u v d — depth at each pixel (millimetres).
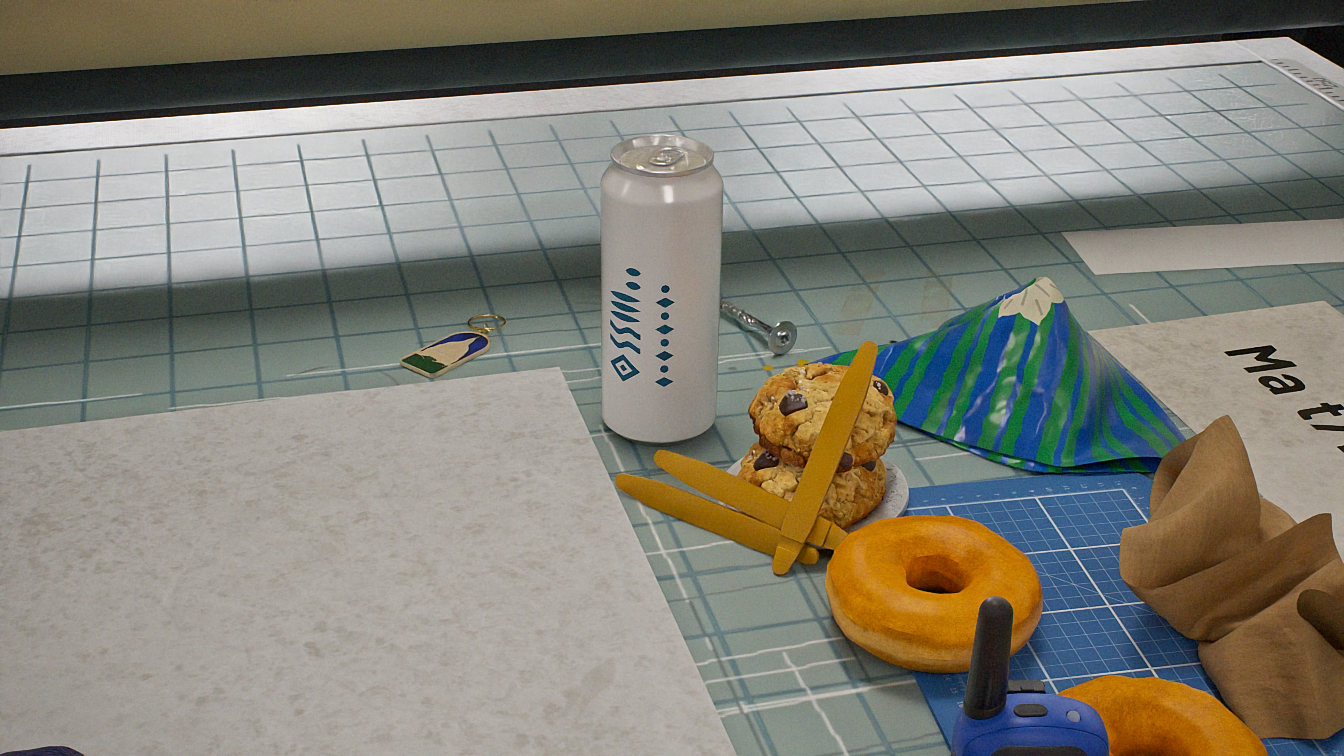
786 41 1327
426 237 1258
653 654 842
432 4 1071
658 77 1986
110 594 877
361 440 1009
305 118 1458
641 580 895
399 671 828
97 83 1213
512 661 836
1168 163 1401
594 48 1289
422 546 918
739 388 1074
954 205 1322
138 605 870
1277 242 1272
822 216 1301
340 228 1269
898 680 833
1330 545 858
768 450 932
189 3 1032
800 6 1142
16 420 1028
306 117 1460
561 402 1050
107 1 1020
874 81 1558
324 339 1121
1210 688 826
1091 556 919
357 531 929
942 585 874
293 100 1895
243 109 1886
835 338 1133
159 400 1051
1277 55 1637
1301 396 1076
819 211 1309
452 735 790
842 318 1158
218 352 1104
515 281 1198
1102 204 1328
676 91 1527
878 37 1345
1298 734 793
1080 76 1578
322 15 1059
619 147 966
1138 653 849
